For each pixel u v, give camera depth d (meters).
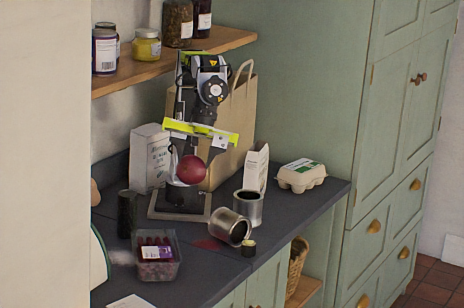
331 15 2.613
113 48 2.137
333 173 2.776
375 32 2.561
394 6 2.669
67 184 1.305
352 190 2.762
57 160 1.268
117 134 2.598
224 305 2.130
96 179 2.511
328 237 2.822
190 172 2.011
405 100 3.017
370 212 2.971
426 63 3.178
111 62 2.145
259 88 2.820
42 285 1.311
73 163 1.305
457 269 4.149
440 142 4.058
